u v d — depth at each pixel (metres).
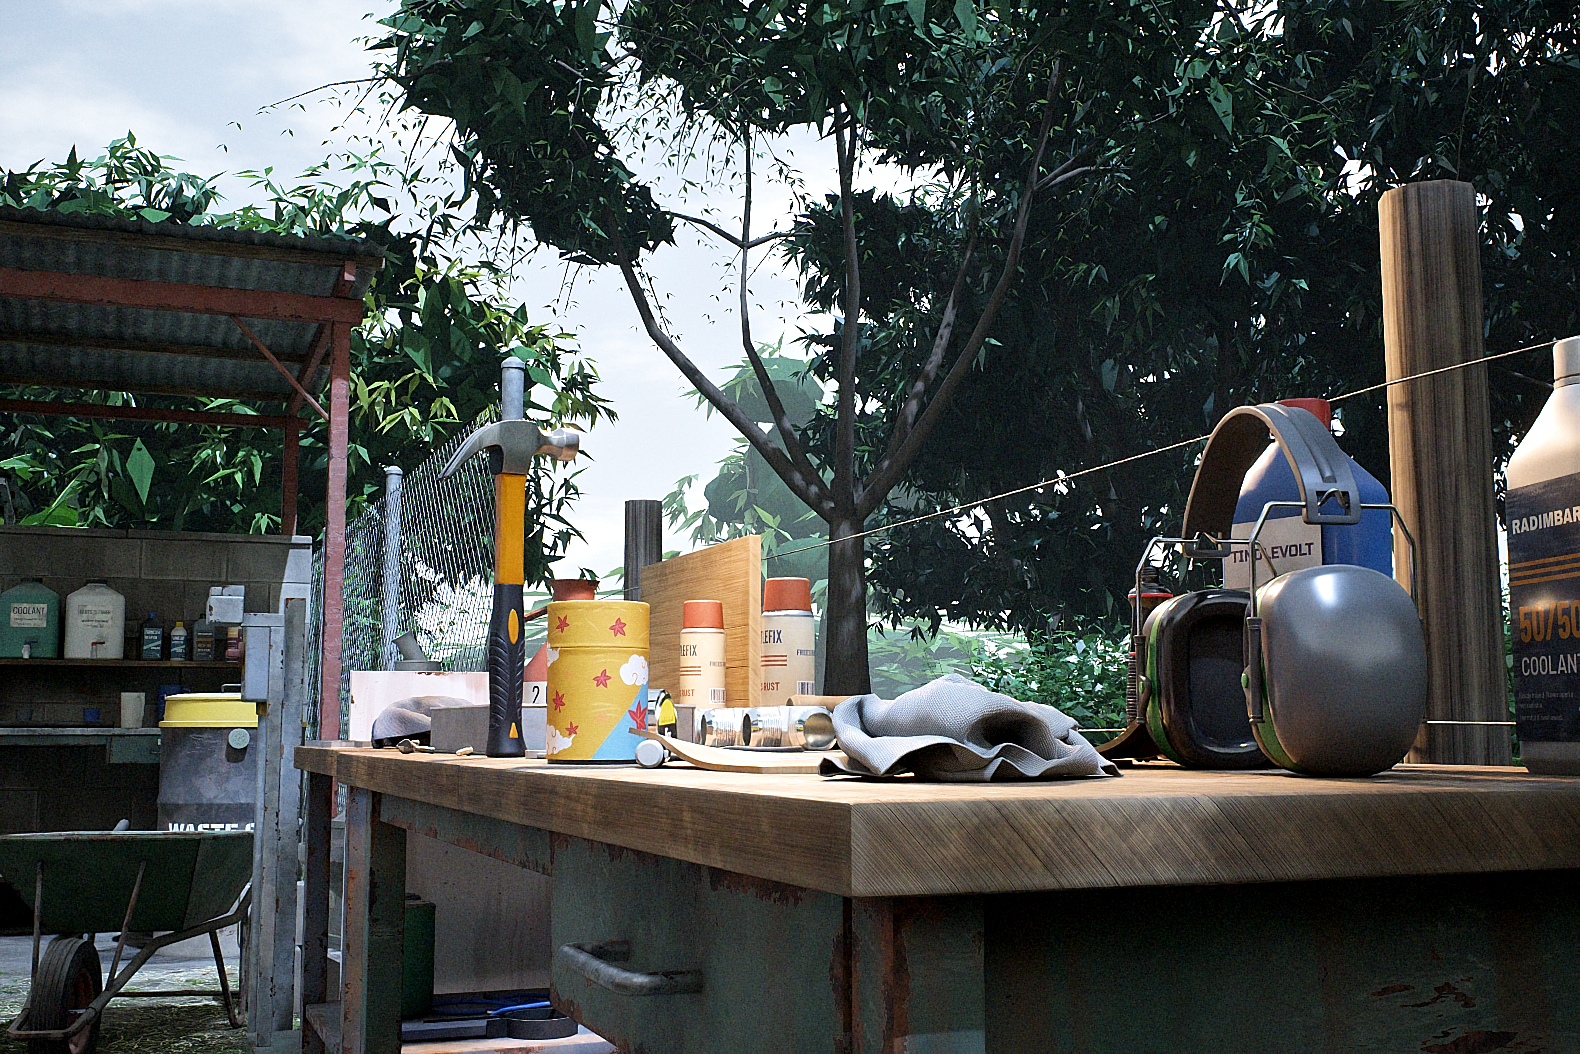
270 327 7.695
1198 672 1.049
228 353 7.949
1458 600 1.381
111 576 8.256
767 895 0.775
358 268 6.814
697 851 0.760
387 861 1.894
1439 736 1.373
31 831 8.012
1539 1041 0.800
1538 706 0.928
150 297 6.619
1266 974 0.748
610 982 0.852
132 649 8.259
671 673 2.748
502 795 1.135
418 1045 2.271
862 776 0.886
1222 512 1.070
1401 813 0.697
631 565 3.561
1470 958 0.790
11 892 7.954
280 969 3.373
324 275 7.049
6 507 9.570
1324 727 0.859
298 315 6.821
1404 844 0.696
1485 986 0.791
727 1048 0.816
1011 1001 0.700
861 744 0.822
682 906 0.887
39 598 7.833
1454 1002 0.784
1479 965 0.791
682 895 0.888
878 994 0.649
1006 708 0.822
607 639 1.233
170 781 6.739
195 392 8.562
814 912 0.724
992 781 0.823
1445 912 0.787
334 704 6.716
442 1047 2.256
